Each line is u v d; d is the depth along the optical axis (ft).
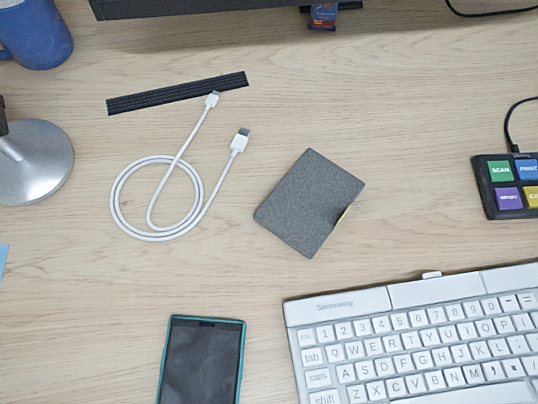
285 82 1.785
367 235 1.532
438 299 1.381
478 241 1.534
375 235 1.533
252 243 1.509
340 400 1.289
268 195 1.583
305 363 1.310
